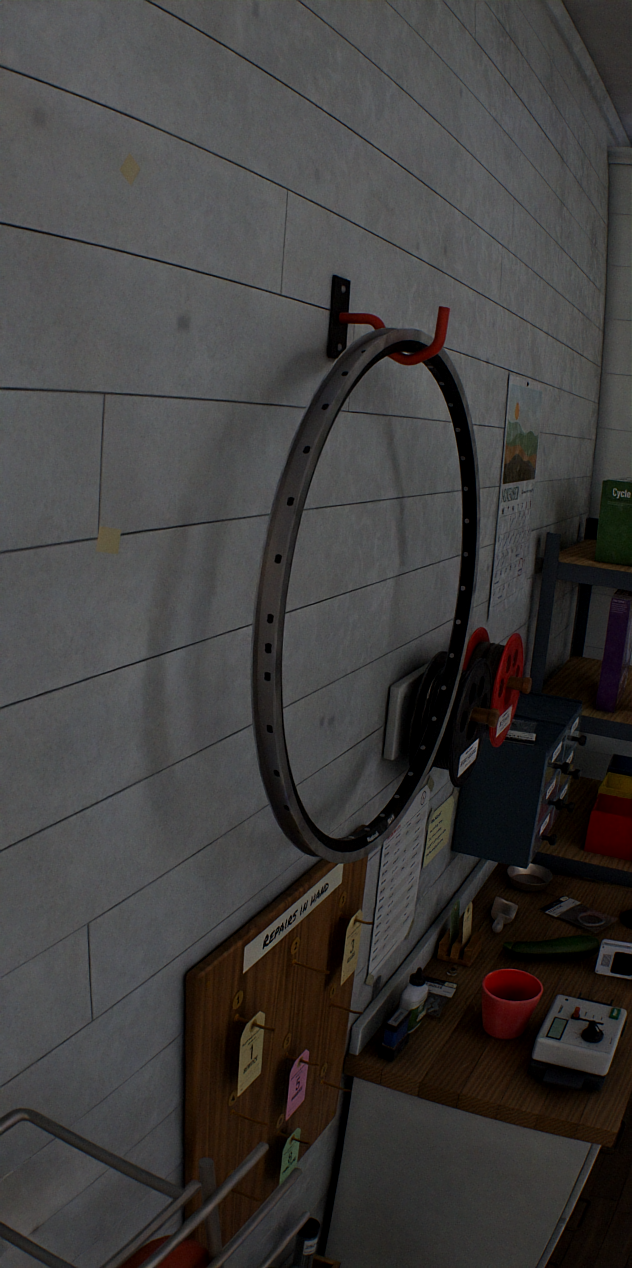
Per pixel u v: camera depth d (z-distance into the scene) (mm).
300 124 833
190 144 687
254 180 781
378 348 841
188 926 892
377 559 1182
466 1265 1397
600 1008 1422
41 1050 700
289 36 783
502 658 1460
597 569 1974
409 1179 1421
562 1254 1798
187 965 903
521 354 1690
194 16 650
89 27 552
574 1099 1300
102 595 696
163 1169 923
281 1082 1145
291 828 865
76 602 670
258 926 998
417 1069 1392
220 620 858
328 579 1057
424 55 1081
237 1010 983
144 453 713
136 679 753
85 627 684
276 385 880
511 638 1494
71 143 570
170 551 768
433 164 1158
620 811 2211
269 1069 1099
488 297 1453
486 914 1915
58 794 683
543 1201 1300
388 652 1274
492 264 1452
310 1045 1217
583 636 2578
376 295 1054
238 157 751
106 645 710
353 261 986
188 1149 948
